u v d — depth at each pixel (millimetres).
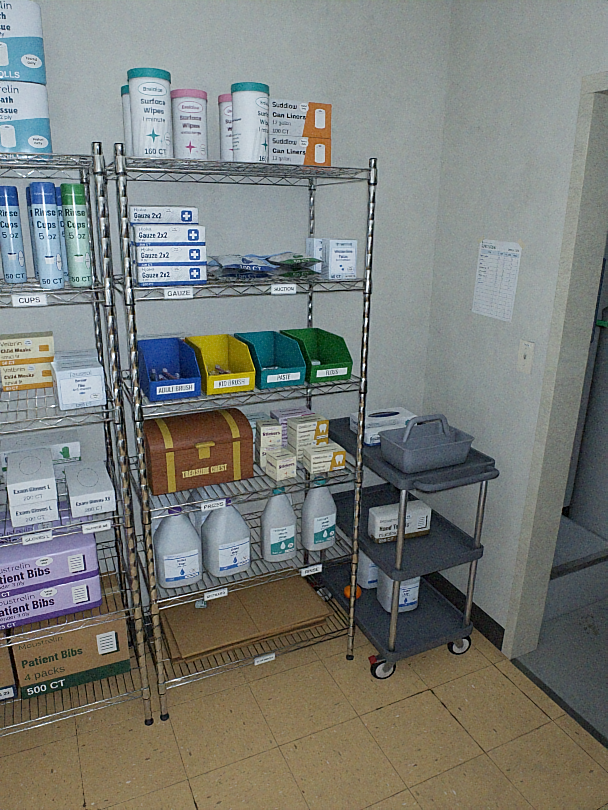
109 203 1833
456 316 2324
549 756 1816
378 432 2039
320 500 2051
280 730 1916
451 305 2344
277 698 2050
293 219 2106
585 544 2723
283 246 2120
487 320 2164
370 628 2208
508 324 2068
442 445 1928
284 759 1808
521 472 2093
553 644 2323
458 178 2213
